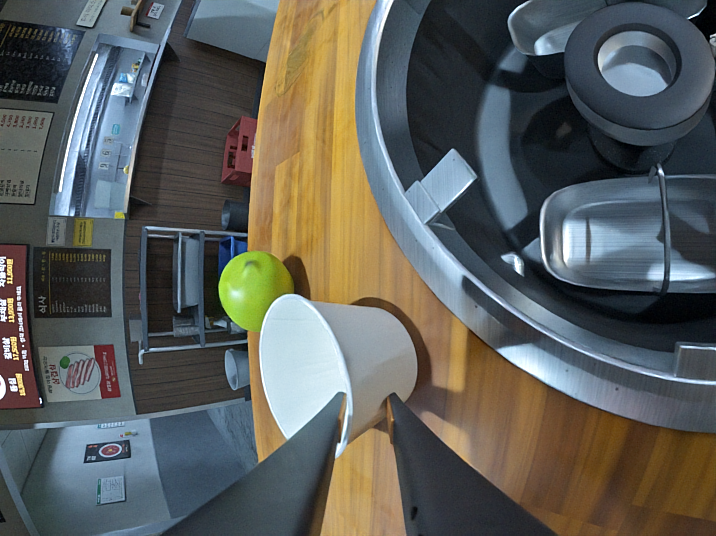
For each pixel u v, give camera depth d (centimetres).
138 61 340.3
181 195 185.7
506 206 27.2
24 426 96.7
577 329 11.1
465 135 27.5
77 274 135.3
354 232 19.5
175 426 328.5
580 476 8.1
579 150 20.9
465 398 13.0
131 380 157.5
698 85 6.9
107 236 149.9
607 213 19.3
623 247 18.3
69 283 131.2
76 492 150.6
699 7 7.0
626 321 15.7
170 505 183.4
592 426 8.2
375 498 17.3
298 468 6.4
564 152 22.1
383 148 17.2
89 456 207.7
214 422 354.1
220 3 137.7
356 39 19.8
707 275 12.4
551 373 9.7
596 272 20.2
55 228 123.7
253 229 33.5
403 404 11.6
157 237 170.6
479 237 20.5
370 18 18.2
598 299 20.0
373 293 18.1
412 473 6.3
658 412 6.1
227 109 205.1
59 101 114.1
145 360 166.1
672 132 9.3
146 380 165.2
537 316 11.3
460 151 26.5
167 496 194.1
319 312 12.2
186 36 164.1
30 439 166.8
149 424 315.8
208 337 200.3
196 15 143.8
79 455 202.6
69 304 130.8
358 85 19.1
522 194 25.8
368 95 18.2
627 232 18.0
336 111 21.5
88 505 143.1
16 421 93.3
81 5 104.7
